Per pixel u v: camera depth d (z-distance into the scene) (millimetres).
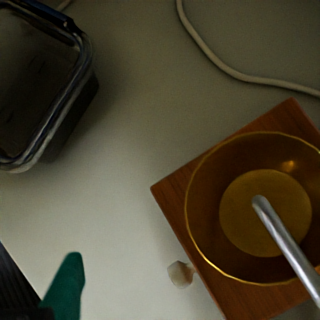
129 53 473
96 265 445
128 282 430
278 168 296
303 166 280
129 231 439
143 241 432
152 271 424
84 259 451
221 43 438
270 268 276
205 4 451
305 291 284
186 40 452
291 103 307
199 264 310
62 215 468
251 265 282
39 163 489
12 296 1153
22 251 478
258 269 277
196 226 288
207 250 281
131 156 452
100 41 488
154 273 423
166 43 459
